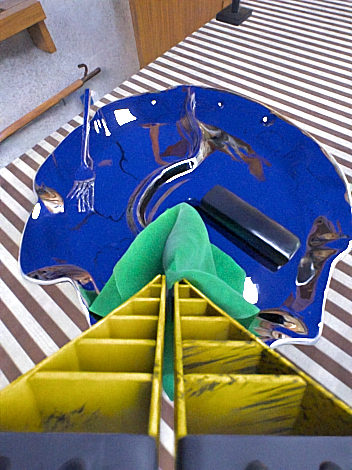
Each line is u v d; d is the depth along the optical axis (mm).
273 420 57
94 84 1183
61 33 941
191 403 55
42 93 1004
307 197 263
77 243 261
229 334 75
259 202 271
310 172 271
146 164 310
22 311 233
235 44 447
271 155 303
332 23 462
